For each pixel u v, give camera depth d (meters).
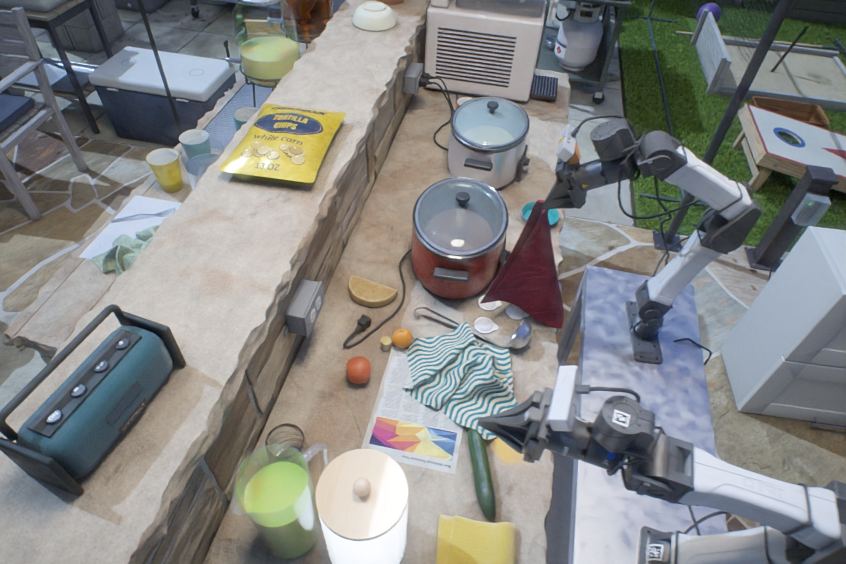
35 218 2.982
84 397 0.798
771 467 2.211
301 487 0.958
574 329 1.769
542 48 4.391
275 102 1.602
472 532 1.078
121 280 1.100
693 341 1.423
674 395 1.319
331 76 1.727
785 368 2.135
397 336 1.359
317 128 1.411
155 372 0.894
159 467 0.842
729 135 3.940
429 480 1.158
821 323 1.937
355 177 1.640
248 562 1.032
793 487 0.723
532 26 2.035
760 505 0.708
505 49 2.112
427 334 1.424
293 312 1.228
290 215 1.262
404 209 1.768
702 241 1.177
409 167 1.927
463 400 1.277
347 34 1.944
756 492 0.714
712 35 4.584
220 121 2.112
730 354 2.514
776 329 2.182
